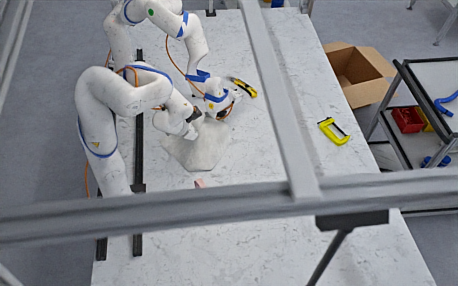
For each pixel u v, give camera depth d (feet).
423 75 6.719
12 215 1.608
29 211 1.620
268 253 4.562
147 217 1.625
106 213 1.630
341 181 1.792
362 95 9.219
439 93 6.447
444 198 1.862
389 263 4.576
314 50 7.077
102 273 4.329
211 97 5.211
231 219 1.736
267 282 4.350
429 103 6.254
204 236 4.654
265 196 1.752
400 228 4.871
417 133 7.469
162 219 1.645
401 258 4.624
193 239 4.623
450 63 6.952
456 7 11.346
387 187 1.785
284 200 1.710
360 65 10.363
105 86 3.257
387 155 8.529
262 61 2.235
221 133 5.380
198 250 4.541
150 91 3.364
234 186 1.743
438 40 12.085
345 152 5.594
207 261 4.464
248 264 4.466
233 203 1.687
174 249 4.535
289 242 4.664
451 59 6.978
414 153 7.152
